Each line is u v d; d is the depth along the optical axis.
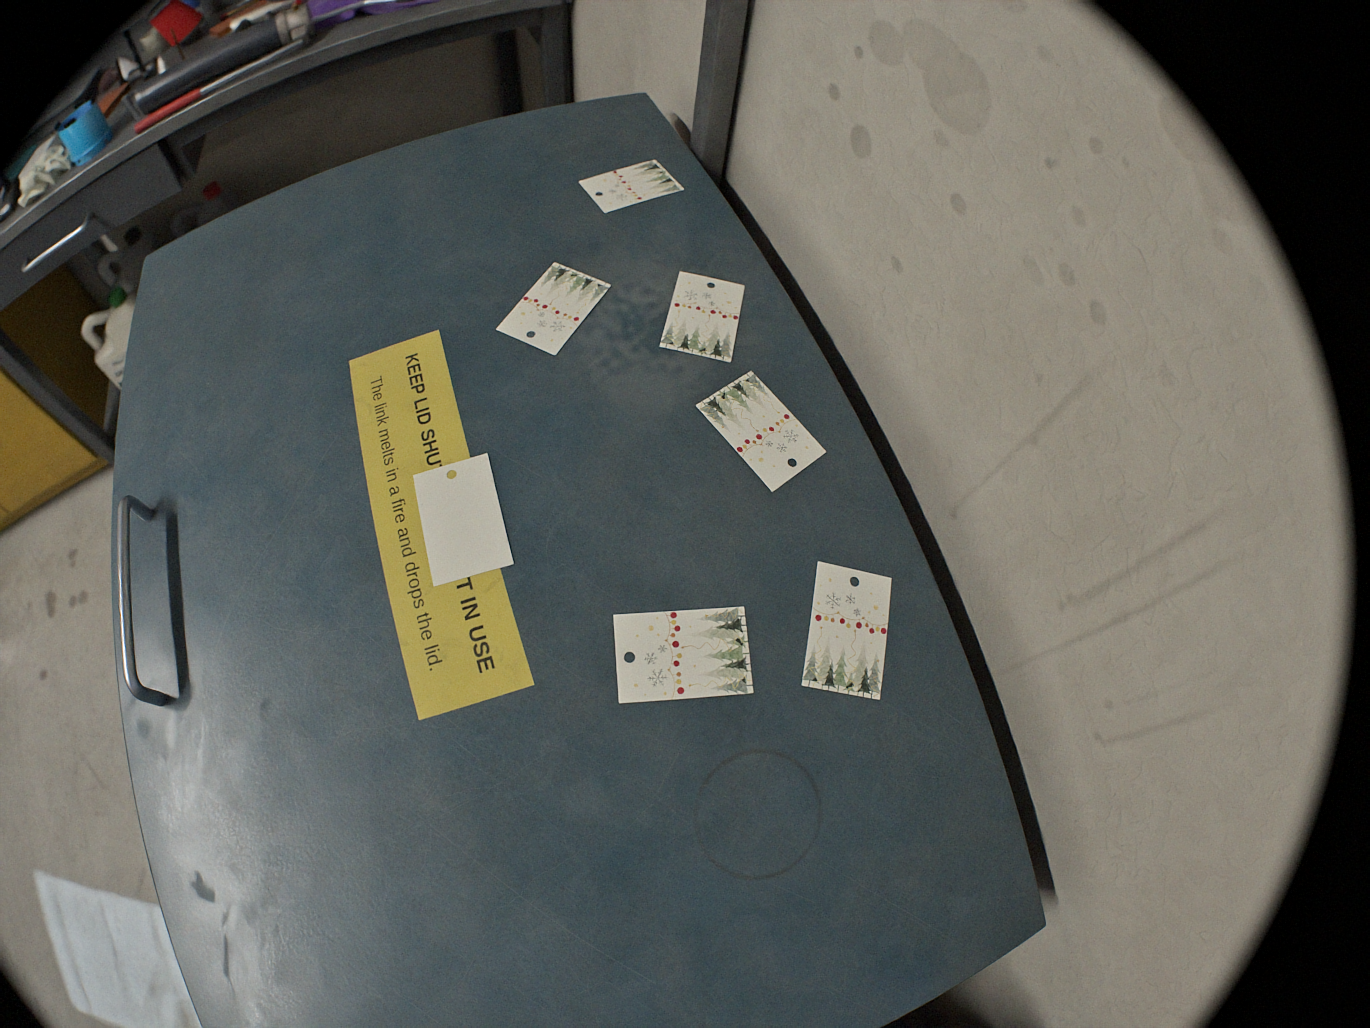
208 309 0.463
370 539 0.398
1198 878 0.217
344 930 0.322
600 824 0.348
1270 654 0.170
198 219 1.162
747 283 0.467
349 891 0.330
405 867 0.337
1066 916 0.348
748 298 0.462
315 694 0.366
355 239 0.483
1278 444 0.148
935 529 0.441
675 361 0.441
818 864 0.341
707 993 0.317
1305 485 0.138
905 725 0.366
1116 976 0.285
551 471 0.413
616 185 0.501
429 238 0.481
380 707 0.365
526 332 0.446
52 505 1.396
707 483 0.412
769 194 0.496
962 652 0.380
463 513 0.402
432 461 0.414
